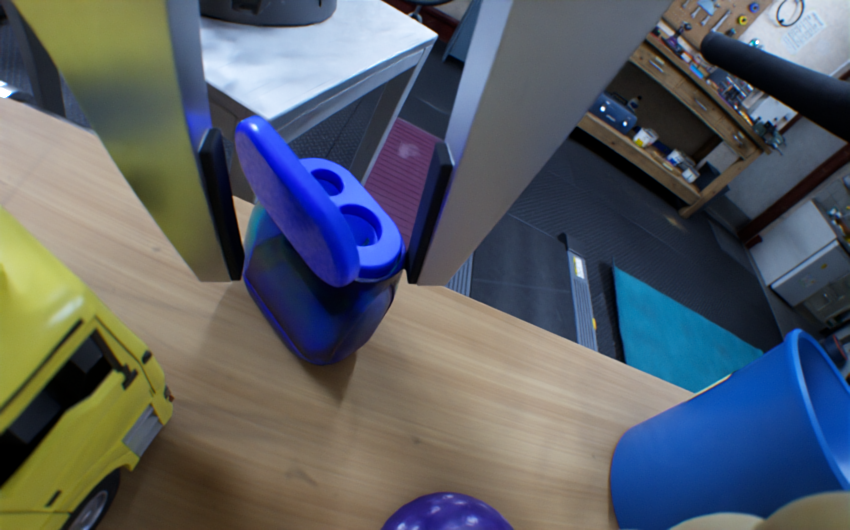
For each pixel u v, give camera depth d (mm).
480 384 126
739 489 80
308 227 59
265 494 82
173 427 81
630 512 111
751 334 2426
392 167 1282
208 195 60
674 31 2359
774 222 3339
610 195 2459
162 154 50
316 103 331
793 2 1936
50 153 100
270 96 293
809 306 3309
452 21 2606
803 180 2994
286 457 89
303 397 99
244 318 104
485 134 55
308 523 82
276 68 318
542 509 109
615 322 1693
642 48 2077
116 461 55
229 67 292
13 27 318
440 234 73
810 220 2976
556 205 2038
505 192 66
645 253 2228
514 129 55
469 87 55
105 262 93
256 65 309
